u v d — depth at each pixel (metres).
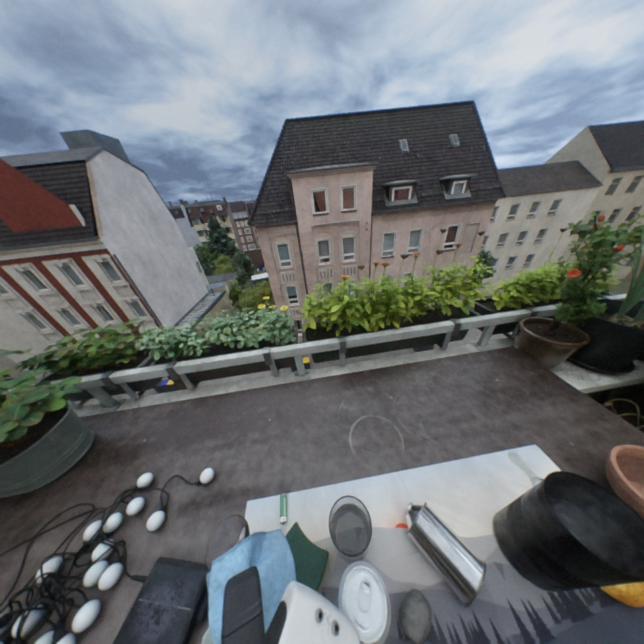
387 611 0.235
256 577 0.190
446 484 0.445
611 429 0.509
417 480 0.456
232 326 0.795
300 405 0.653
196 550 0.395
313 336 0.867
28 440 0.511
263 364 0.844
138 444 0.592
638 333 0.600
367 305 0.729
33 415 0.463
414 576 0.343
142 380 0.805
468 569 0.305
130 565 0.387
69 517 0.459
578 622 0.295
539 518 0.279
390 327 0.868
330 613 0.146
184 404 0.700
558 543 0.259
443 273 0.855
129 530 0.430
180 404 0.702
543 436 0.510
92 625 0.333
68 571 0.387
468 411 0.584
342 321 0.771
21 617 0.321
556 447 0.487
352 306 0.779
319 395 0.679
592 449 0.476
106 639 0.320
